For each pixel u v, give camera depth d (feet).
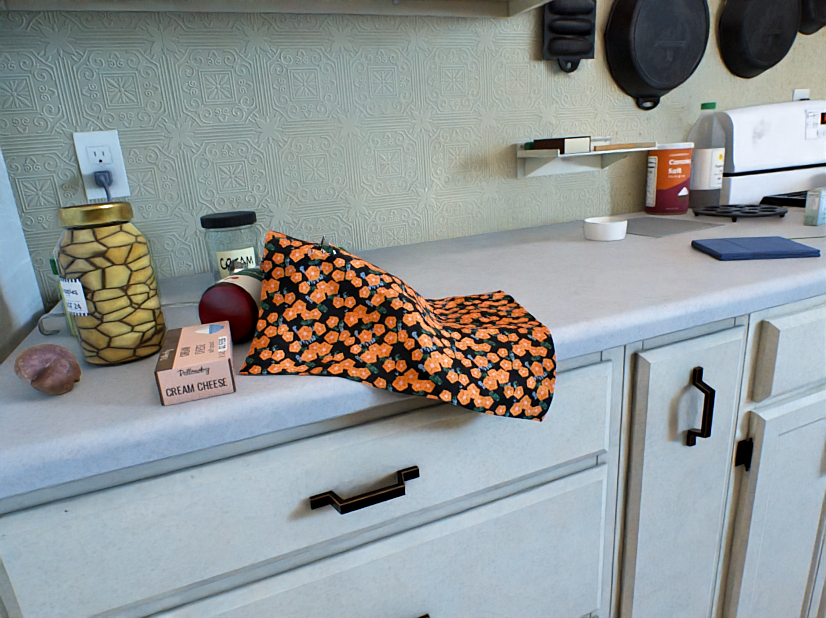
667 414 2.345
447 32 3.617
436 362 1.687
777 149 4.672
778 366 2.543
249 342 2.046
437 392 1.652
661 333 2.129
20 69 2.791
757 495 2.747
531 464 2.105
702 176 4.437
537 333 1.927
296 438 1.740
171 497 1.582
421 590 2.048
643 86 4.157
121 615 1.659
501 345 1.861
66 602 1.538
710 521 2.675
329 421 1.771
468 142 3.873
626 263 2.854
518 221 4.198
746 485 2.738
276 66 3.265
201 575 1.681
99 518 1.516
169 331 1.869
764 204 4.370
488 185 4.020
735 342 2.405
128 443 1.446
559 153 3.659
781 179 4.777
